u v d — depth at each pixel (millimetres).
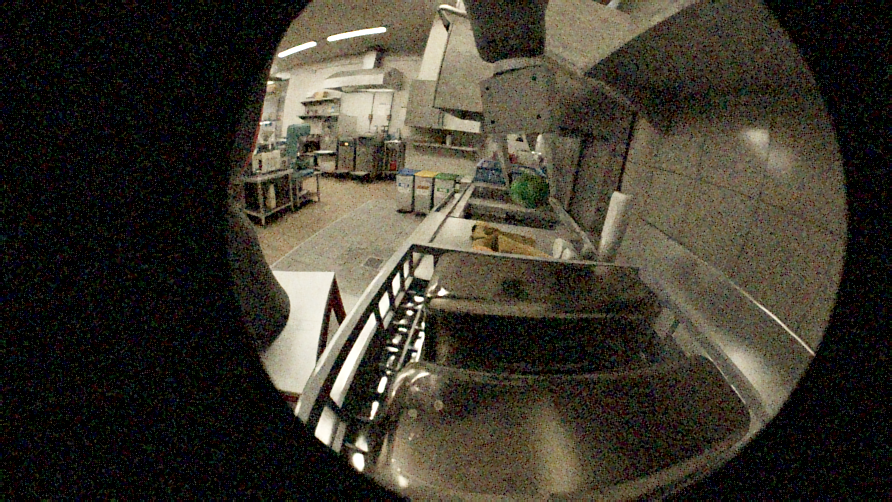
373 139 3928
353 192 3426
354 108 4274
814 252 182
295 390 146
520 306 252
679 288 502
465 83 704
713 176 450
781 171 264
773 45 139
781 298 235
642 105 588
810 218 198
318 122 4134
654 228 647
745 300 308
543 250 727
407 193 2983
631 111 760
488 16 224
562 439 109
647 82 525
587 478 78
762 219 309
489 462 86
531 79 277
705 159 477
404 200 3007
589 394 150
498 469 82
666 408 131
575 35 689
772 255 275
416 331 315
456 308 235
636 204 781
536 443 105
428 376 139
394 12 2318
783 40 113
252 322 156
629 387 157
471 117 1303
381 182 4375
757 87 274
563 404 139
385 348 269
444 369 151
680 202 563
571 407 137
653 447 97
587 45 707
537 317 252
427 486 57
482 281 282
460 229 757
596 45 709
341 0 1478
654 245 635
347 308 1203
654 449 95
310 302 330
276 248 1358
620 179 913
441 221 753
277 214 1901
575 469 86
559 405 138
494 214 1181
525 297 268
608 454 96
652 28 268
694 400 134
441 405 119
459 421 111
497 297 258
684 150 556
